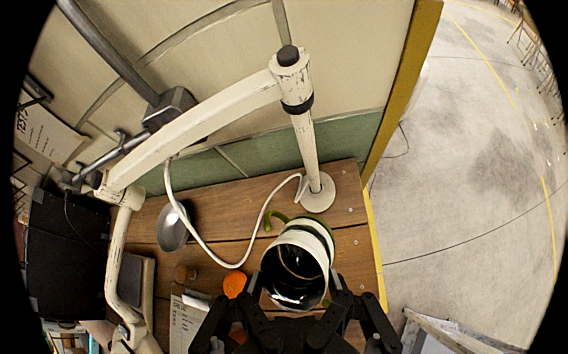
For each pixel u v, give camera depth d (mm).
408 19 154
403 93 256
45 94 112
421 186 1146
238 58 197
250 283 153
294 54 123
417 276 969
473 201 995
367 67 221
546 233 595
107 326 436
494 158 1020
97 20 99
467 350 314
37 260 208
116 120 238
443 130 1227
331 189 421
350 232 386
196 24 152
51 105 142
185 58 182
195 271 428
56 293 256
